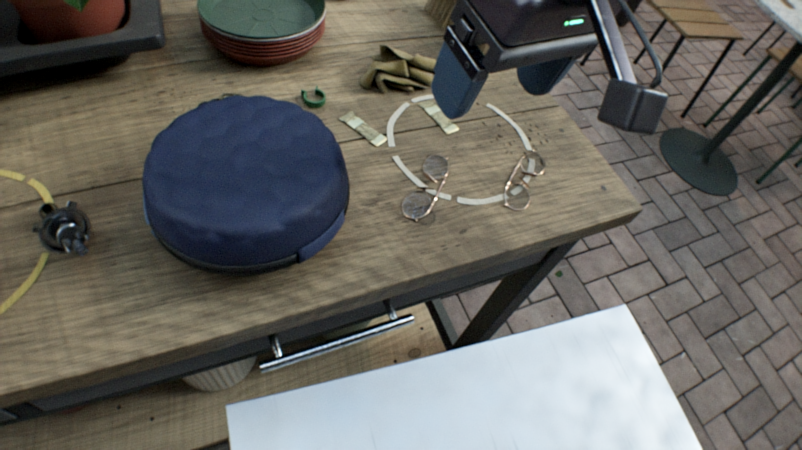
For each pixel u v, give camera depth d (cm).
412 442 48.5
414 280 42.3
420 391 51.8
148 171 34.8
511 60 27.5
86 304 35.2
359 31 63.5
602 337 59.9
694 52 253.2
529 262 62.5
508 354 56.3
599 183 53.7
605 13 23.5
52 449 68.7
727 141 205.1
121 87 49.8
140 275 37.5
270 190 35.2
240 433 46.0
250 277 39.2
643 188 174.2
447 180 49.8
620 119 22.4
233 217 33.0
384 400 50.6
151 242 39.5
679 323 139.9
